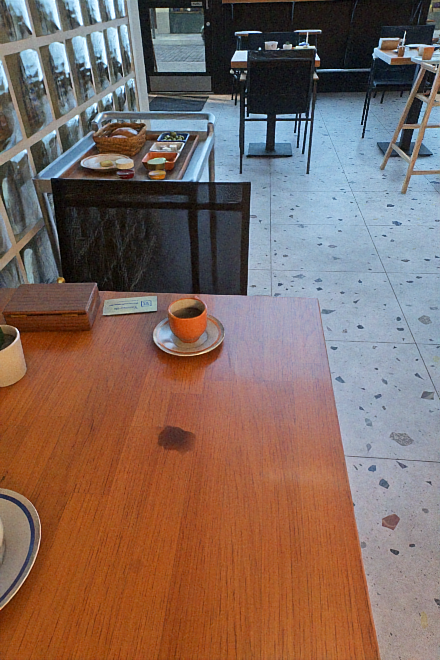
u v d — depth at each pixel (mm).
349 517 479
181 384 644
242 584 427
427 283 2270
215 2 5899
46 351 710
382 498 1320
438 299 2152
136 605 415
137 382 649
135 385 644
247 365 675
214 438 565
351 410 1594
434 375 1733
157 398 623
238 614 408
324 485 510
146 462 538
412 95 3260
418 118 4731
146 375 661
